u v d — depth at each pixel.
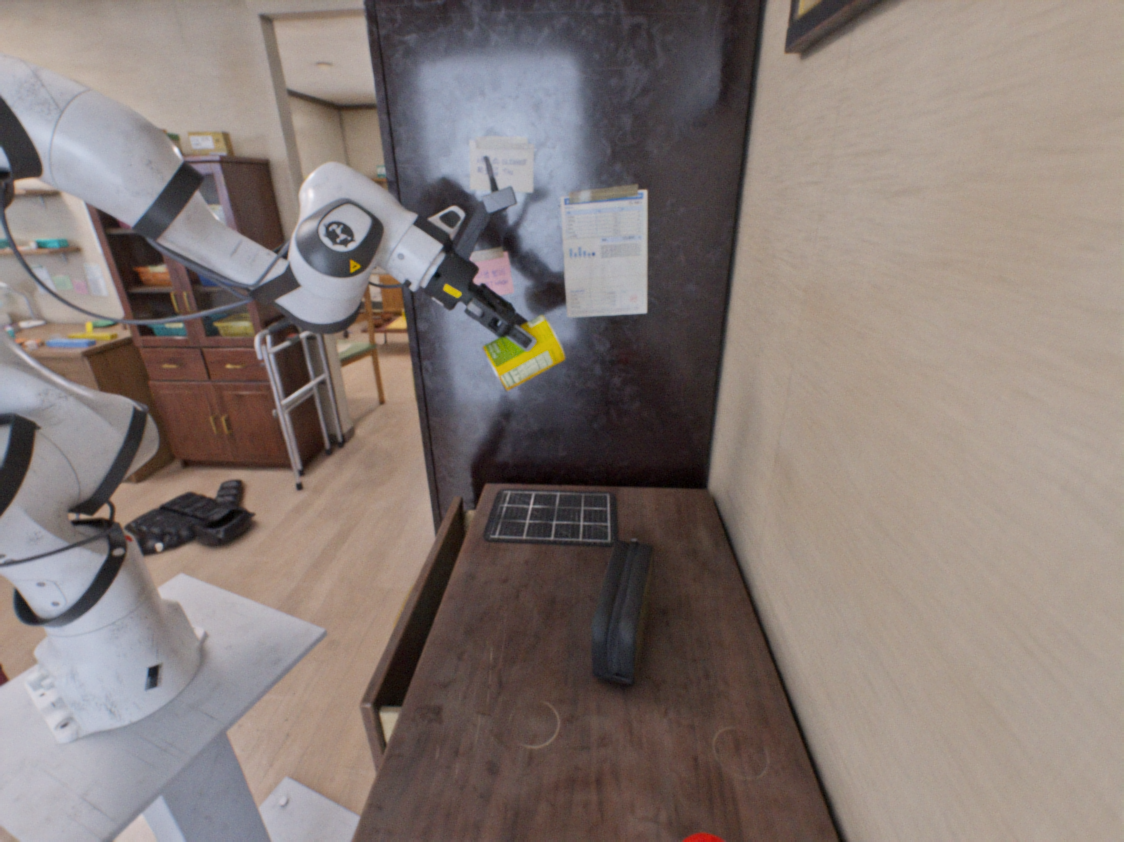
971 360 0.341
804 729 0.596
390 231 0.663
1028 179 0.298
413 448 3.083
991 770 0.319
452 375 1.056
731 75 0.808
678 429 1.062
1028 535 0.295
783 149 0.691
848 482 0.502
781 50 0.705
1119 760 0.242
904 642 0.409
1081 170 0.266
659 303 0.961
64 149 0.505
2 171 0.541
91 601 0.596
